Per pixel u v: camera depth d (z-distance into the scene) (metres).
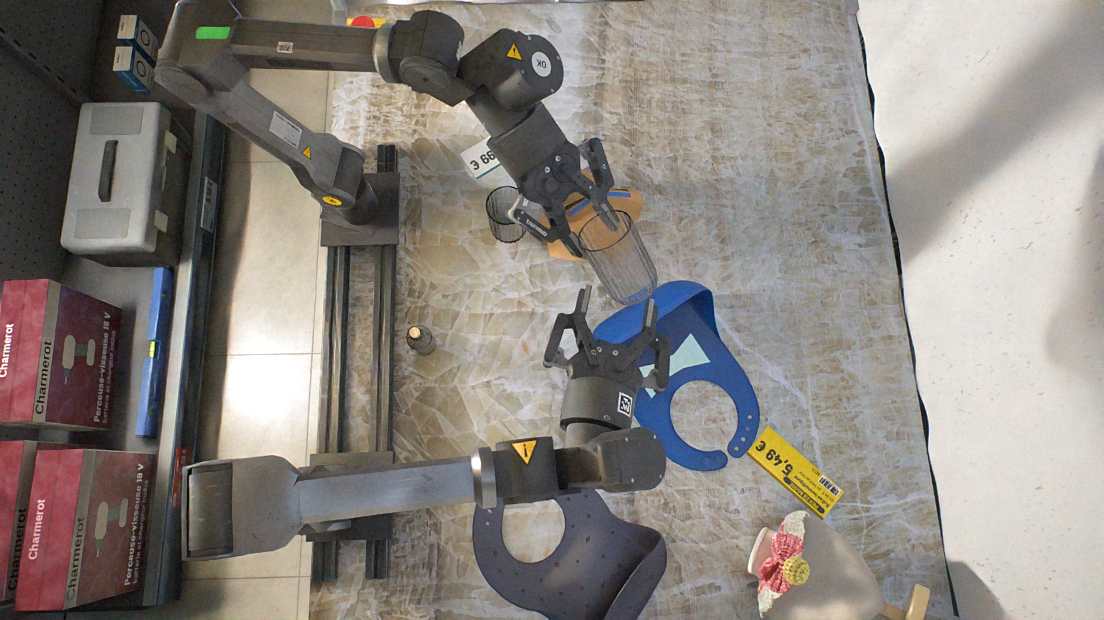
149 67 1.895
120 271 1.780
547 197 0.730
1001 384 0.884
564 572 0.991
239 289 1.927
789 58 1.209
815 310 1.099
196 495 0.568
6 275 1.588
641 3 1.233
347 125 1.169
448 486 0.593
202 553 0.557
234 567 1.750
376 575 0.972
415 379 1.065
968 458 0.951
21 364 1.448
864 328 1.092
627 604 0.954
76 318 1.577
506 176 1.149
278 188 2.002
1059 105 0.778
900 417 1.059
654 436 0.623
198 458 1.814
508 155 0.695
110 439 1.677
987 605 0.925
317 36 0.651
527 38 0.624
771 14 1.231
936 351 1.026
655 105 1.184
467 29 1.217
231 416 1.842
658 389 0.715
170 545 1.642
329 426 1.022
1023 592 0.853
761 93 1.192
